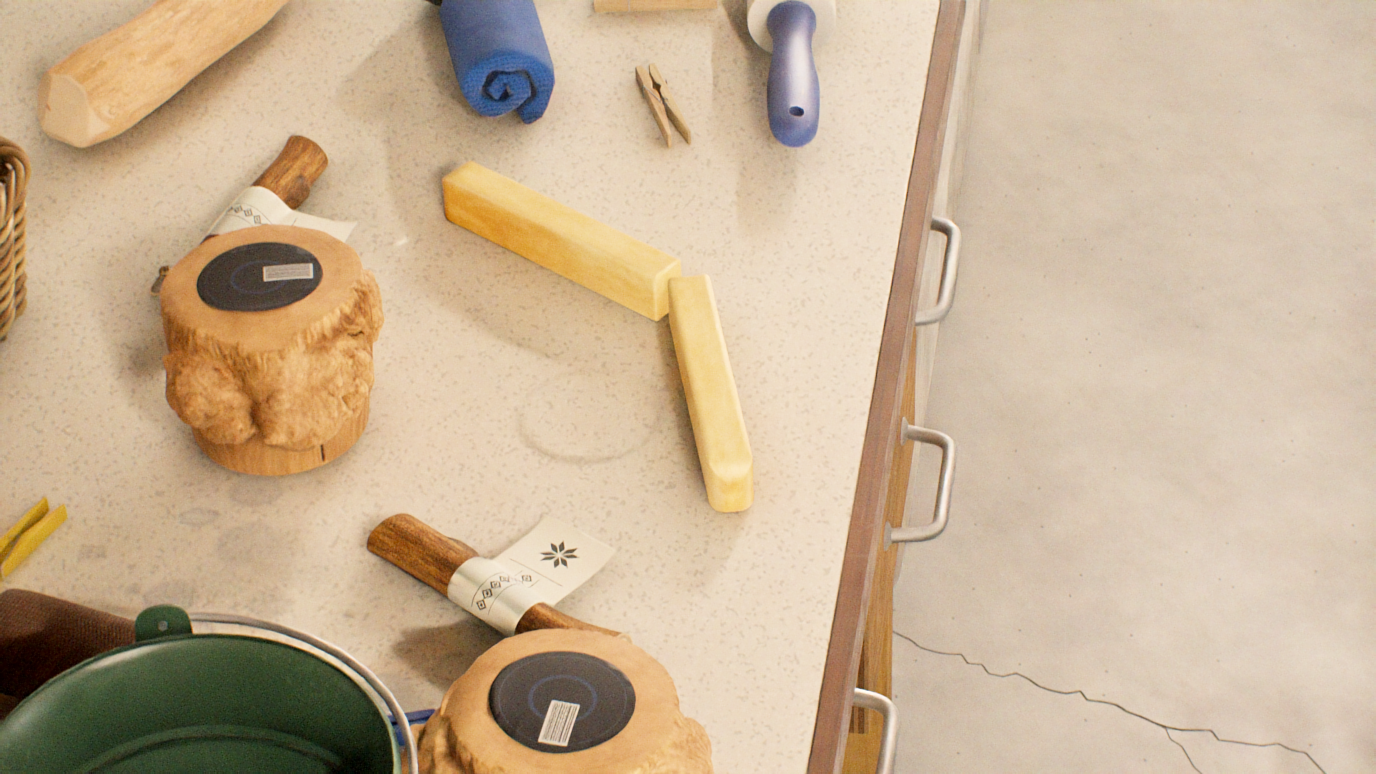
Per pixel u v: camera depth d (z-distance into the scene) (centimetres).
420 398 184.4
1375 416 316.9
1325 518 306.4
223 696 150.4
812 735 164.2
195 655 149.4
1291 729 286.6
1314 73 359.3
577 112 204.3
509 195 192.9
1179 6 369.8
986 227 340.9
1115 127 353.2
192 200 198.8
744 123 202.8
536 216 191.3
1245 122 353.1
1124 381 322.0
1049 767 284.2
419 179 199.6
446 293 191.3
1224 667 292.5
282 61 209.5
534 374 185.6
